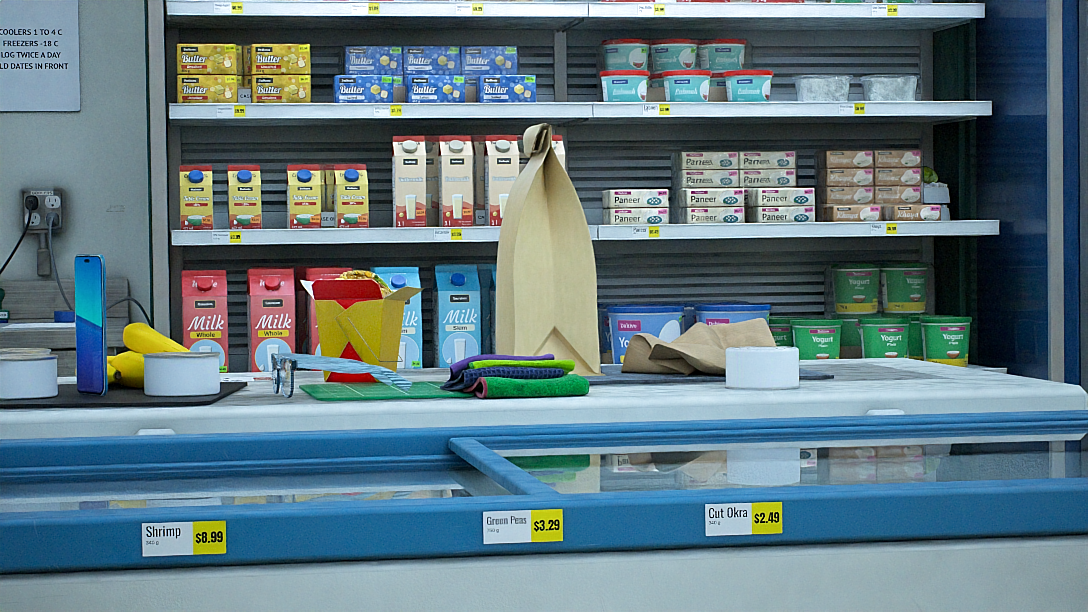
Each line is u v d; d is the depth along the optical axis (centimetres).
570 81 529.7
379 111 482.8
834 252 543.4
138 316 531.8
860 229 497.3
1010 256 522.4
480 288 503.9
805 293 542.5
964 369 291.5
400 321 280.9
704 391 257.1
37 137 526.8
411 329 478.8
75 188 528.6
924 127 543.8
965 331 500.9
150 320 498.2
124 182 530.4
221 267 517.4
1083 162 481.2
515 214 280.3
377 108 482.7
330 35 519.5
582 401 249.1
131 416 240.6
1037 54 504.6
